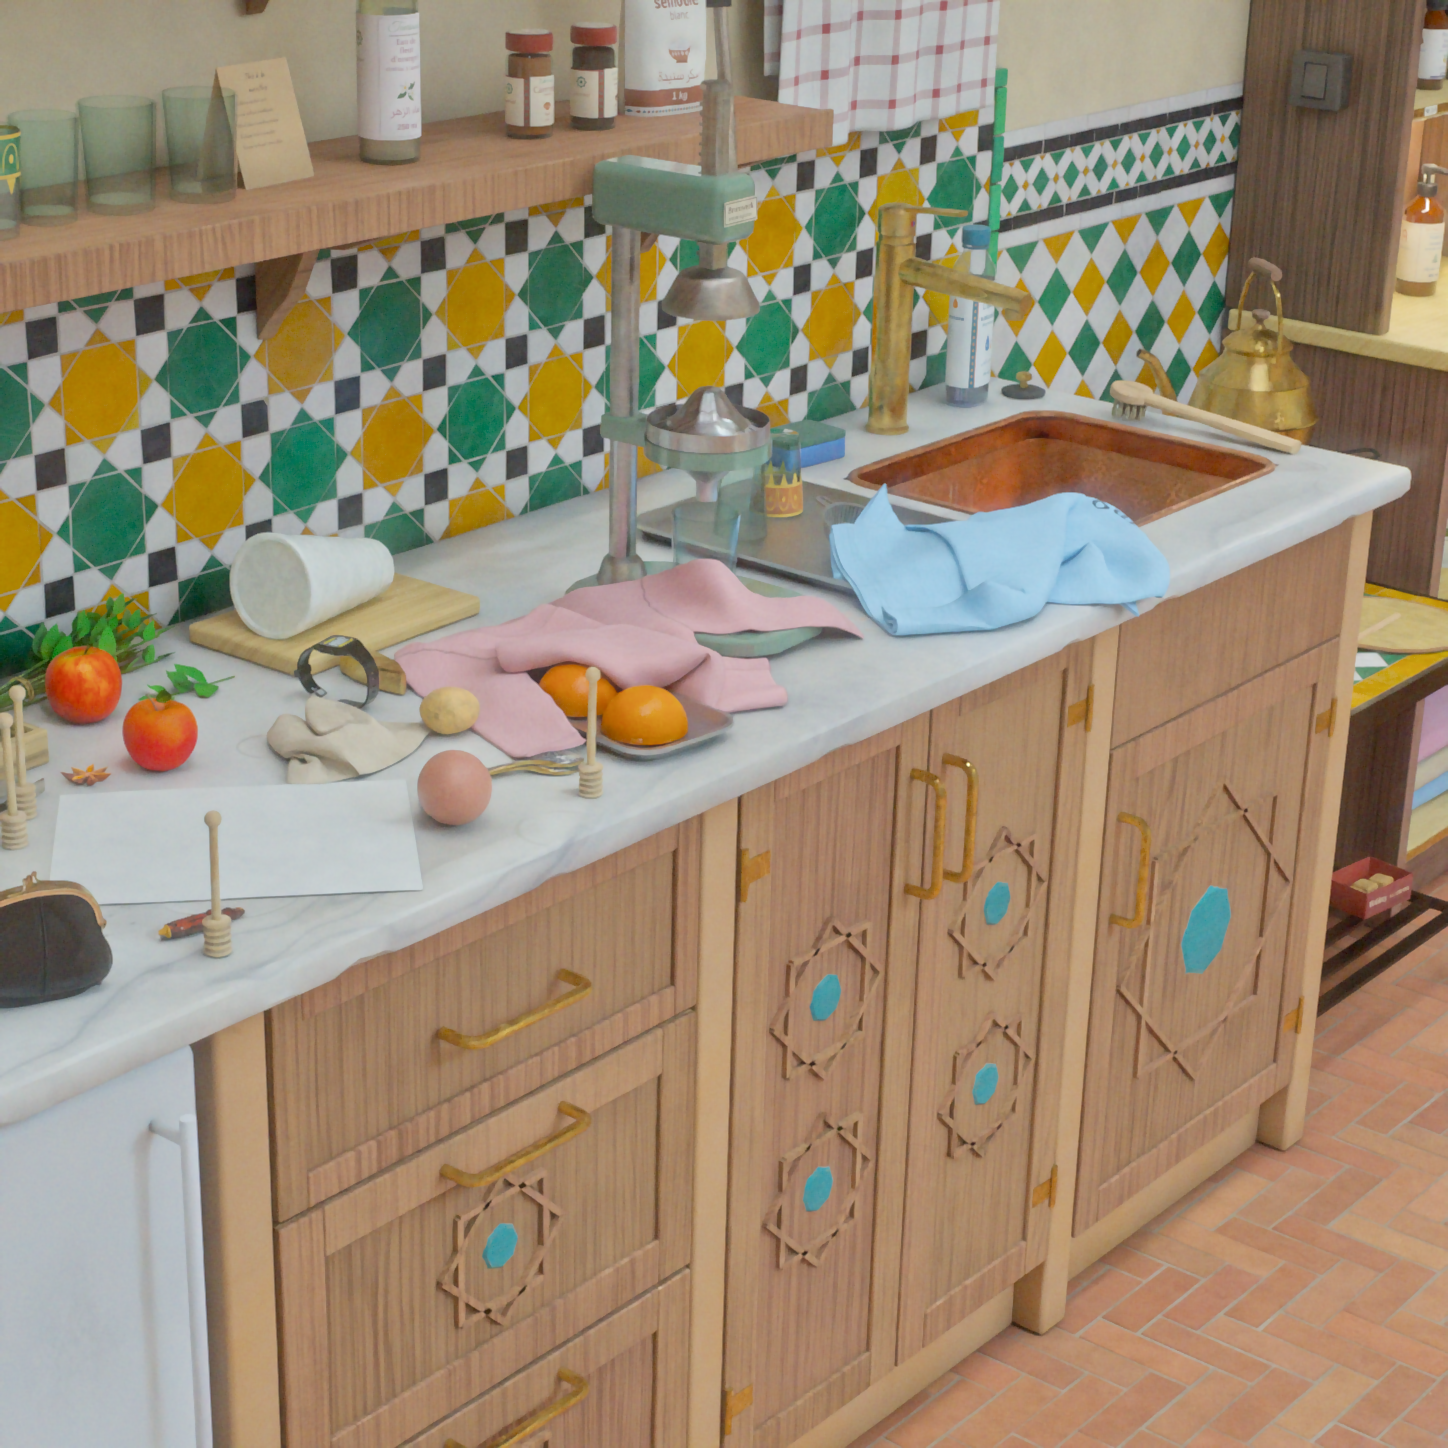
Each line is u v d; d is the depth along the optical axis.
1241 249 4.080
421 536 2.937
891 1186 2.879
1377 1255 3.405
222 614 2.684
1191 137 3.938
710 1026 2.561
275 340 2.714
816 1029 2.708
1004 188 3.616
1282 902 3.426
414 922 2.144
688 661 2.511
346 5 2.689
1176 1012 3.293
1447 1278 3.362
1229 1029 3.415
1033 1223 3.138
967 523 2.892
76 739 2.435
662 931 2.477
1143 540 2.926
